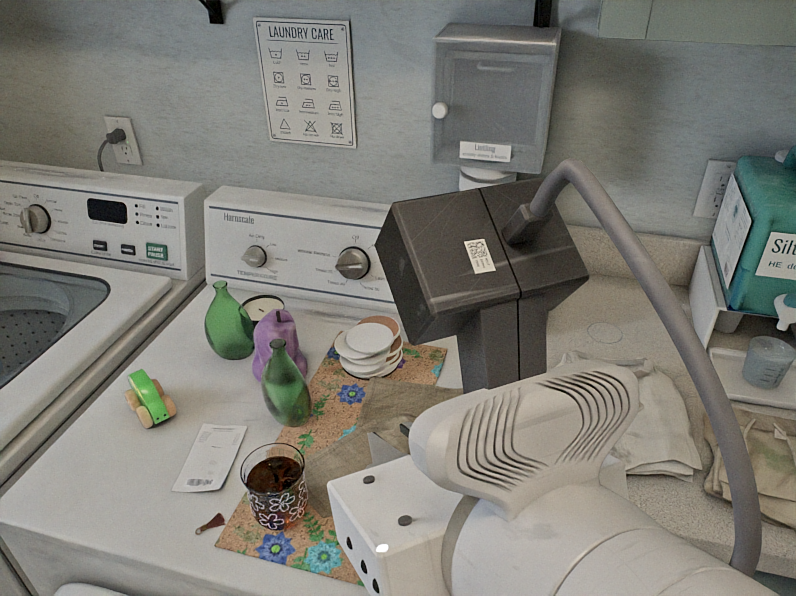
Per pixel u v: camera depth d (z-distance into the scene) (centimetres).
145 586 81.2
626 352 107.6
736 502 16.7
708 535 78.0
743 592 16.0
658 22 72.0
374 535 24.8
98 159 137.6
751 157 104.5
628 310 117.7
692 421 94.0
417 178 129.5
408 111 121.8
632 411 22.9
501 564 20.5
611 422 22.6
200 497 83.8
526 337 22.4
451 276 21.1
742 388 99.3
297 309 119.5
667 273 123.7
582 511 20.4
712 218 117.2
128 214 127.1
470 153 109.2
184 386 102.0
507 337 22.1
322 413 96.0
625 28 73.2
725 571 17.1
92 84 138.6
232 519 80.5
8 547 86.7
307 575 74.3
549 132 116.5
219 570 75.0
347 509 27.4
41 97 144.5
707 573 16.8
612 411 22.5
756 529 16.8
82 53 134.8
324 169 134.4
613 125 112.6
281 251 120.1
